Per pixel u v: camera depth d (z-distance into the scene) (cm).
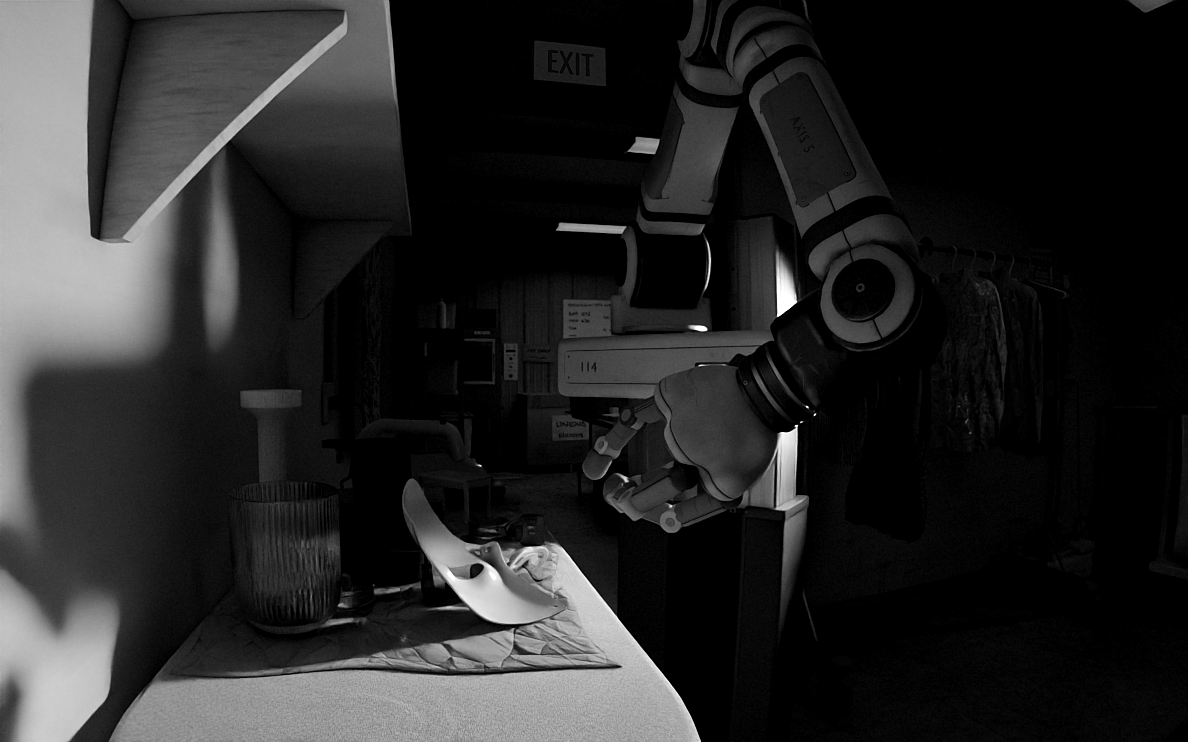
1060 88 225.2
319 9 39.3
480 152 475.0
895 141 261.3
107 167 36.0
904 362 35.6
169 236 48.9
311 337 118.5
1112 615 207.7
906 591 259.2
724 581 90.7
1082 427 290.9
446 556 57.5
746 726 87.1
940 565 264.4
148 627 41.8
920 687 184.4
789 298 91.5
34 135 27.1
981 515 270.7
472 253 753.1
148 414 45.3
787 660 89.8
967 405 217.5
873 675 198.5
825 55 232.2
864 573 254.0
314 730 32.8
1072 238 291.2
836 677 178.2
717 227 93.0
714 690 90.9
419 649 45.5
